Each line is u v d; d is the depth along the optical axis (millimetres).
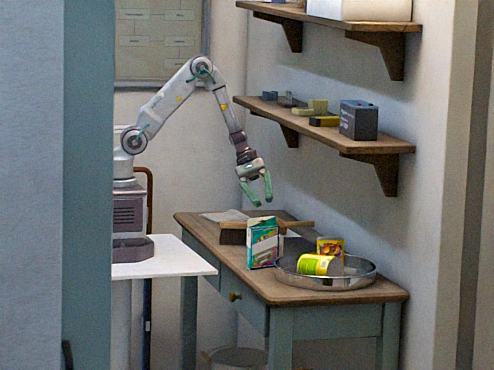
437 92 3409
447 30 3346
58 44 1851
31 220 1885
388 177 3649
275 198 4737
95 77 2096
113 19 2087
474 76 3360
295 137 4468
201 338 5213
